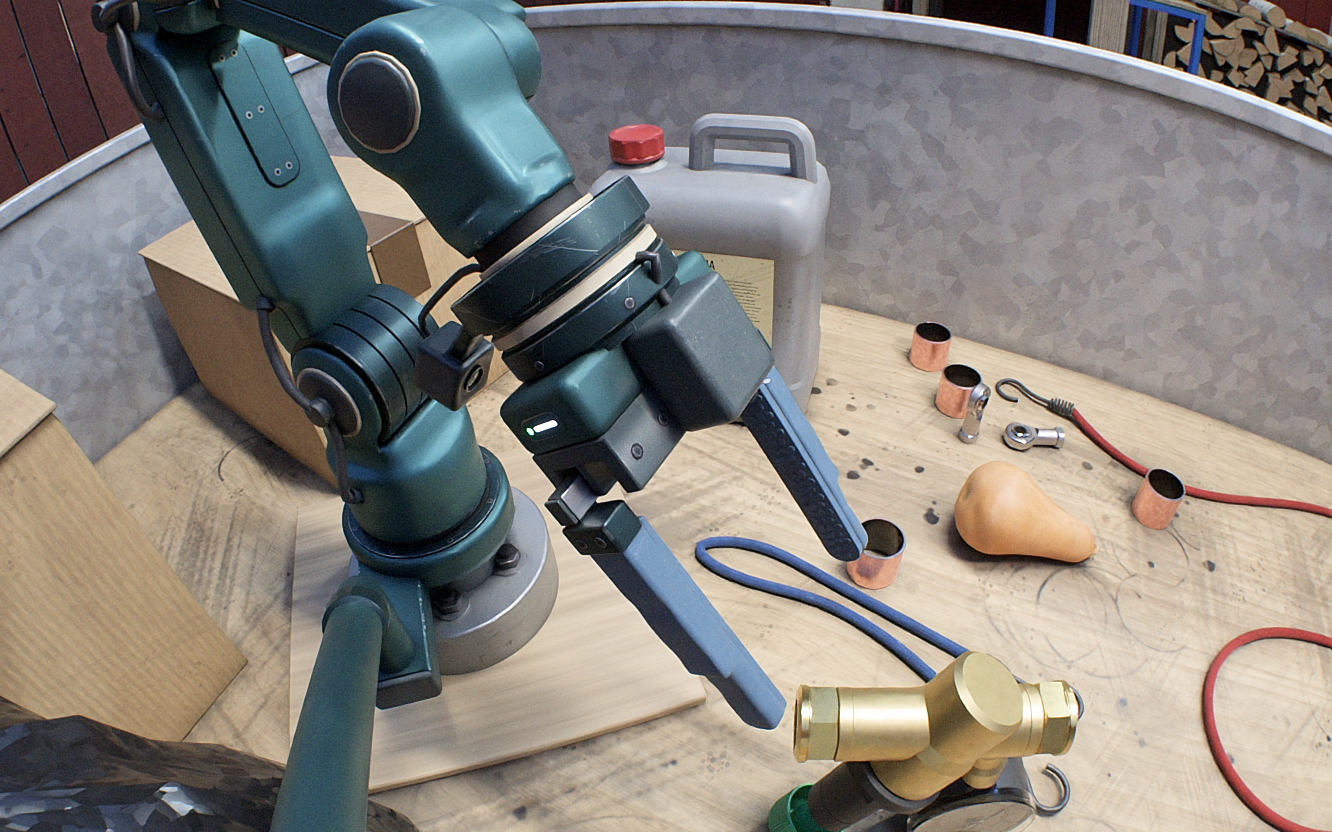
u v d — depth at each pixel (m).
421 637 0.379
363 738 0.202
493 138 0.183
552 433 0.204
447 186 0.192
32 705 0.328
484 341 0.274
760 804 0.380
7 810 0.135
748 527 0.537
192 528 0.612
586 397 0.191
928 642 0.441
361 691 0.227
